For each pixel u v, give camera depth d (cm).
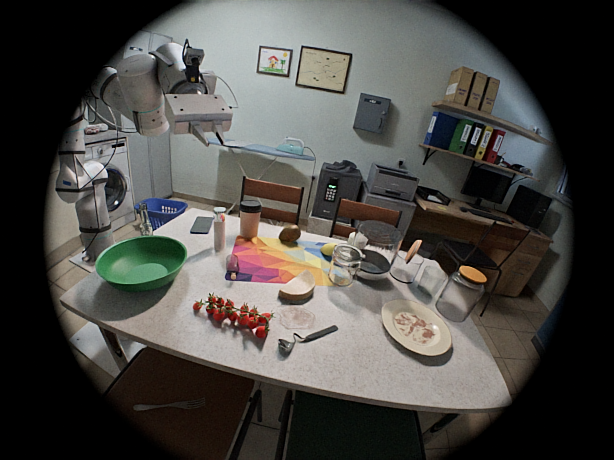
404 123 226.5
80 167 69.6
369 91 218.1
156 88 51.2
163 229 88.2
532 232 193.0
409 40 192.6
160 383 61.3
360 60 206.8
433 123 205.6
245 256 82.3
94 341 106.5
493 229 151.1
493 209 244.7
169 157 269.0
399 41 194.4
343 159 250.4
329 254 89.6
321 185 222.9
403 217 208.5
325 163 244.3
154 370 64.2
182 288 63.0
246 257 81.9
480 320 182.3
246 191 133.5
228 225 100.8
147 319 51.5
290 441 55.4
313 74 217.1
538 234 192.0
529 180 229.2
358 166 251.5
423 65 200.5
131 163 213.0
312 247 96.4
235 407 60.5
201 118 45.9
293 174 264.8
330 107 229.4
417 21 183.3
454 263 269.6
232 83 229.8
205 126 47.7
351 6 185.8
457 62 193.9
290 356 51.0
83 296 51.8
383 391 46.6
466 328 67.8
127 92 47.8
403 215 207.7
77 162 67.8
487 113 186.2
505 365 140.6
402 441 57.9
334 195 224.4
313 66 213.8
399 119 225.5
